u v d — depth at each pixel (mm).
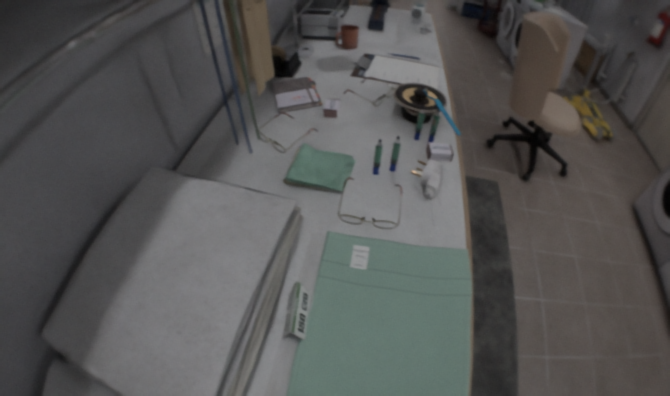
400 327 501
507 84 2825
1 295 322
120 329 373
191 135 852
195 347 367
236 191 548
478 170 1995
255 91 1012
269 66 678
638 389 949
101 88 494
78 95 443
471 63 3113
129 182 632
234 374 381
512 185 1901
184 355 359
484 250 1590
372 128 854
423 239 617
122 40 510
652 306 1224
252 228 494
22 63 310
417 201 682
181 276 431
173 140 772
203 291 417
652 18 1760
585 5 2998
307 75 1071
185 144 831
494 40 3704
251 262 454
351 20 1493
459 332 485
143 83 610
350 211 669
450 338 480
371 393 432
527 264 1519
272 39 1281
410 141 815
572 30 2259
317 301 536
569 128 1600
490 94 2667
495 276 1485
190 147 859
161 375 339
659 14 1546
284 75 1056
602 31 2718
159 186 548
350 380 447
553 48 1285
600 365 1092
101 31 241
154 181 557
